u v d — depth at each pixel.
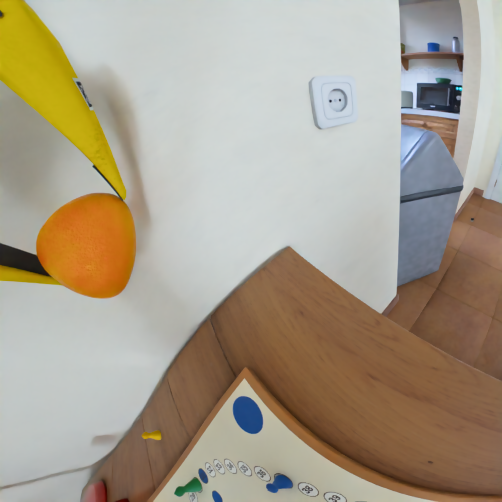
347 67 0.173
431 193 0.642
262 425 0.082
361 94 0.227
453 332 0.861
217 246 0.162
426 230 0.796
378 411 0.113
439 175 0.602
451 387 0.125
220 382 0.107
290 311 0.179
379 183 0.398
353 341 0.159
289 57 0.103
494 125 1.269
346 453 0.083
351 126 0.253
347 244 0.402
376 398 0.122
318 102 0.175
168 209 0.086
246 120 0.124
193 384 0.088
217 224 0.153
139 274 0.056
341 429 0.100
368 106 0.254
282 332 0.161
